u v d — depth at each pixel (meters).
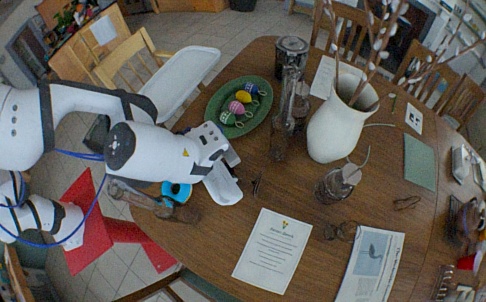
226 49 2.010
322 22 2.130
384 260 0.360
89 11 1.650
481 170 0.372
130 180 0.247
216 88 0.677
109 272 0.955
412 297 0.269
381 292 0.312
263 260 0.411
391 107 0.604
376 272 0.348
